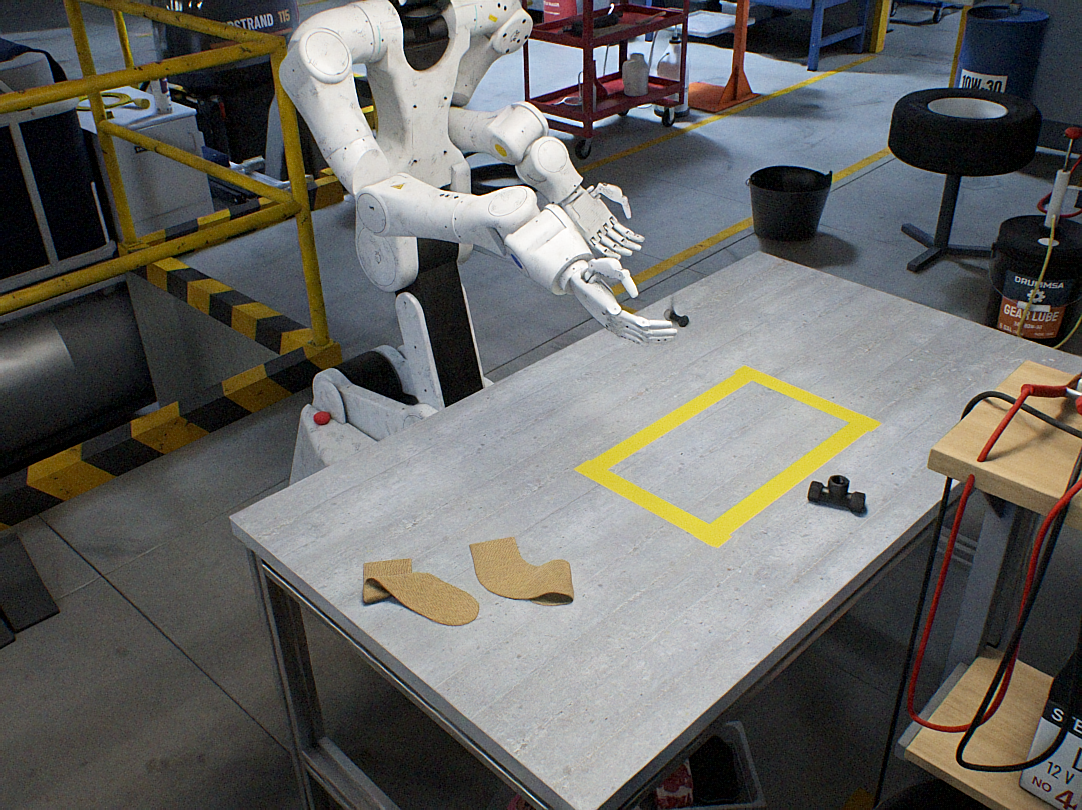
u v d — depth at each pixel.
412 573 1.449
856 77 6.378
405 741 2.113
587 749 1.201
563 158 1.944
